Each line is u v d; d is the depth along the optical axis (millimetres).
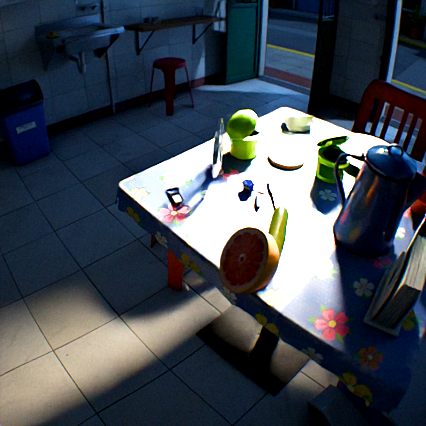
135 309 1211
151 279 1354
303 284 477
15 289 1252
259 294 469
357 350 347
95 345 1045
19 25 2062
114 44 2664
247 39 3461
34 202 1825
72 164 2198
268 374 907
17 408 767
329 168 755
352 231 517
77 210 1770
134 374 939
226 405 815
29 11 2068
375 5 2329
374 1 2319
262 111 2925
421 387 620
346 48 2747
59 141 2500
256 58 3646
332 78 2992
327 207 645
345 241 534
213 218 635
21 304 1182
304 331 399
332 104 3080
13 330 1053
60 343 1034
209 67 3533
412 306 328
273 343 1028
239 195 697
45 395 819
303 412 758
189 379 922
